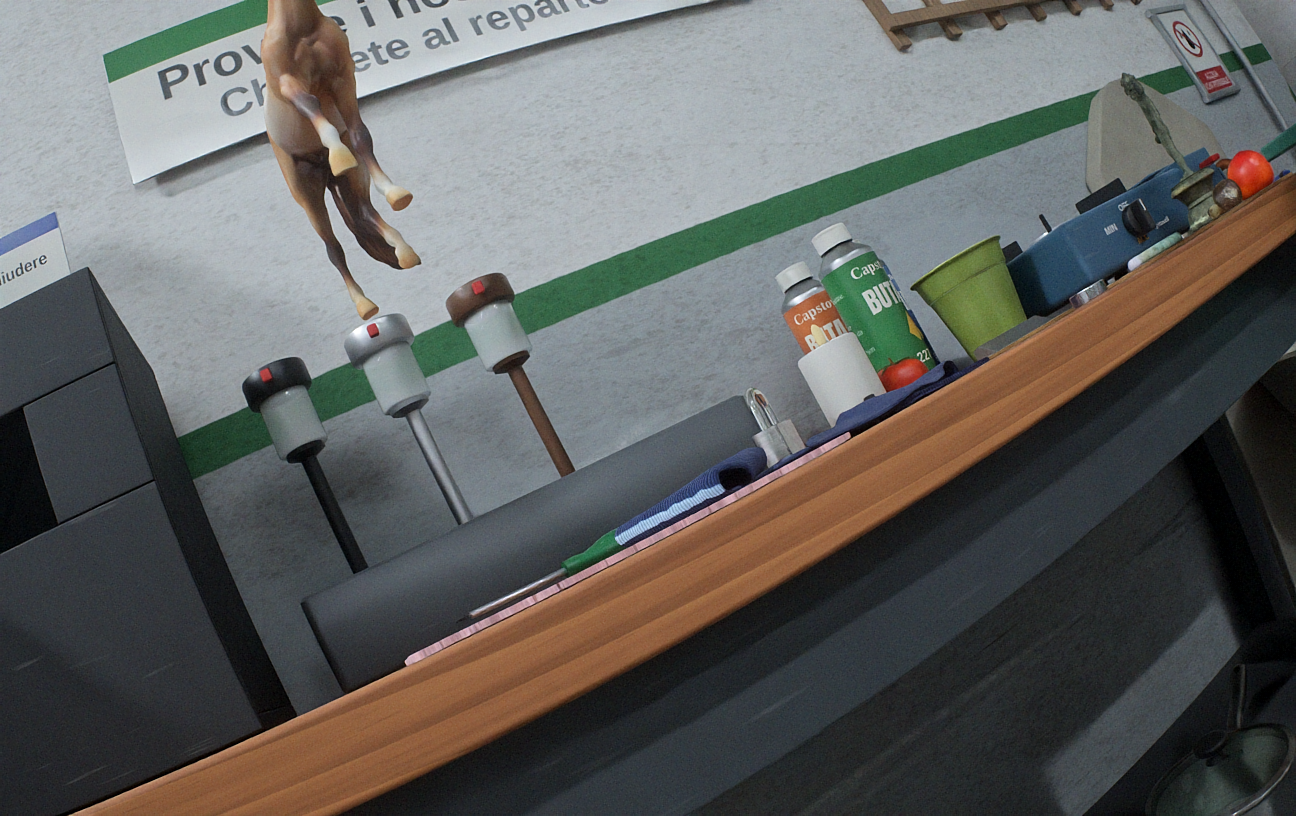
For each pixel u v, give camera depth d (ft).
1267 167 2.590
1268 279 1.733
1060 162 4.576
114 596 1.922
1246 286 1.695
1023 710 3.574
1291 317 1.726
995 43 4.726
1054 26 4.966
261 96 3.396
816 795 3.241
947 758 3.421
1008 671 3.607
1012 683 3.596
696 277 3.731
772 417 2.565
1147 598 3.924
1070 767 3.558
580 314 3.549
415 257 1.528
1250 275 1.712
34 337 2.027
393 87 3.620
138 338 3.047
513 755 1.056
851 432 1.999
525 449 3.340
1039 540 1.345
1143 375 1.512
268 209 3.327
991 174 4.381
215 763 0.870
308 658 2.915
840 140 4.157
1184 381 1.544
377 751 0.926
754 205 3.912
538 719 1.078
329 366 3.227
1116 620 3.836
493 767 1.045
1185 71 5.328
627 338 3.573
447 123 3.637
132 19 3.384
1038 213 4.401
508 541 2.654
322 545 3.042
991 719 3.522
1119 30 5.201
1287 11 1.567
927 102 4.404
